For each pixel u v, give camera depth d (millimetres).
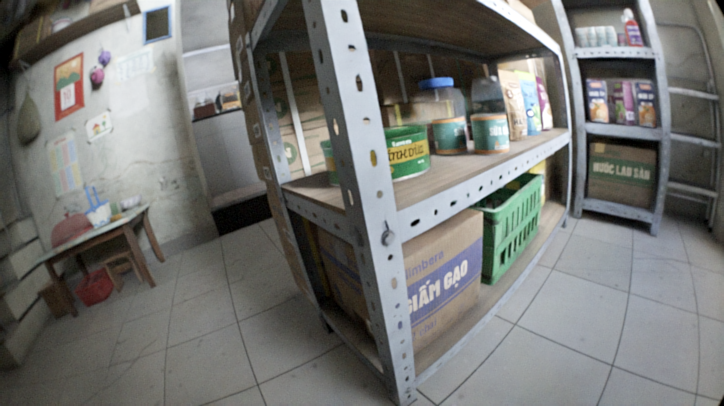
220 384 478
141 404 353
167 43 1134
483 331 535
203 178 1854
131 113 1122
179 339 645
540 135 635
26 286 478
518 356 425
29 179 648
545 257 731
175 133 1337
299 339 640
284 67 532
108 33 824
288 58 537
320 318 664
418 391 425
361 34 210
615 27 548
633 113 543
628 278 456
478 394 373
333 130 245
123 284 1059
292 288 903
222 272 1105
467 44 720
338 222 323
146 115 1191
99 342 558
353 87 217
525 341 456
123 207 1081
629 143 666
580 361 330
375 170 246
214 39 3466
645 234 576
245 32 469
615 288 456
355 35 206
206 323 734
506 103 547
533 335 462
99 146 1022
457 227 407
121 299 902
